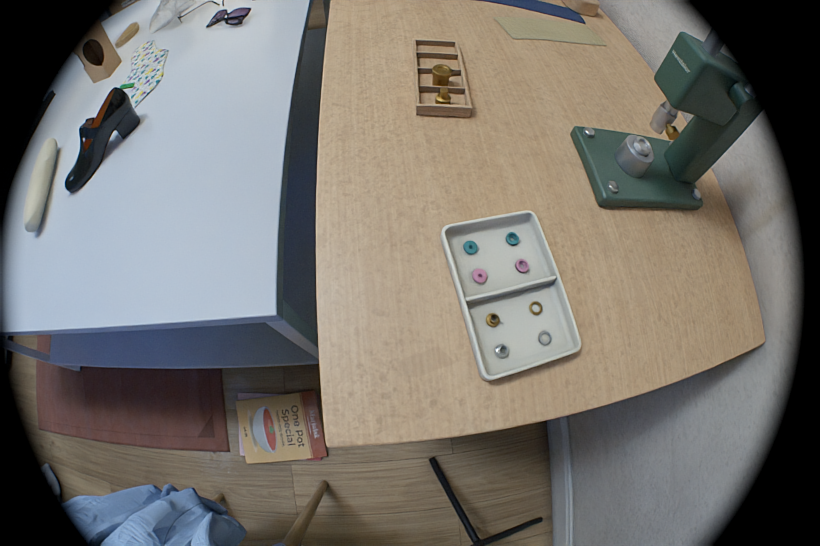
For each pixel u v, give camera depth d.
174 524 0.383
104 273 0.461
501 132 0.358
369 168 0.339
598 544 0.680
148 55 0.665
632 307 0.298
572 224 0.324
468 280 0.301
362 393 0.274
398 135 0.353
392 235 0.316
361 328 0.290
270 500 0.991
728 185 0.340
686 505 0.400
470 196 0.330
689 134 0.281
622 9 0.443
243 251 0.473
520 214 0.308
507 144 0.353
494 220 0.309
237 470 1.018
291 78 0.589
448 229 0.305
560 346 0.283
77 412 1.018
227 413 1.080
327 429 0.264
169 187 0.511
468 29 0.429
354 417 0.268
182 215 0.493
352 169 0.339
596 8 0.461
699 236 0.327
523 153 0.350
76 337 0.912
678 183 0.329
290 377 1.128
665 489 0.476
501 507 0.995
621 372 0.278
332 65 0.394
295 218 1.054
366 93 0.375
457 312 0.295
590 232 0.322
